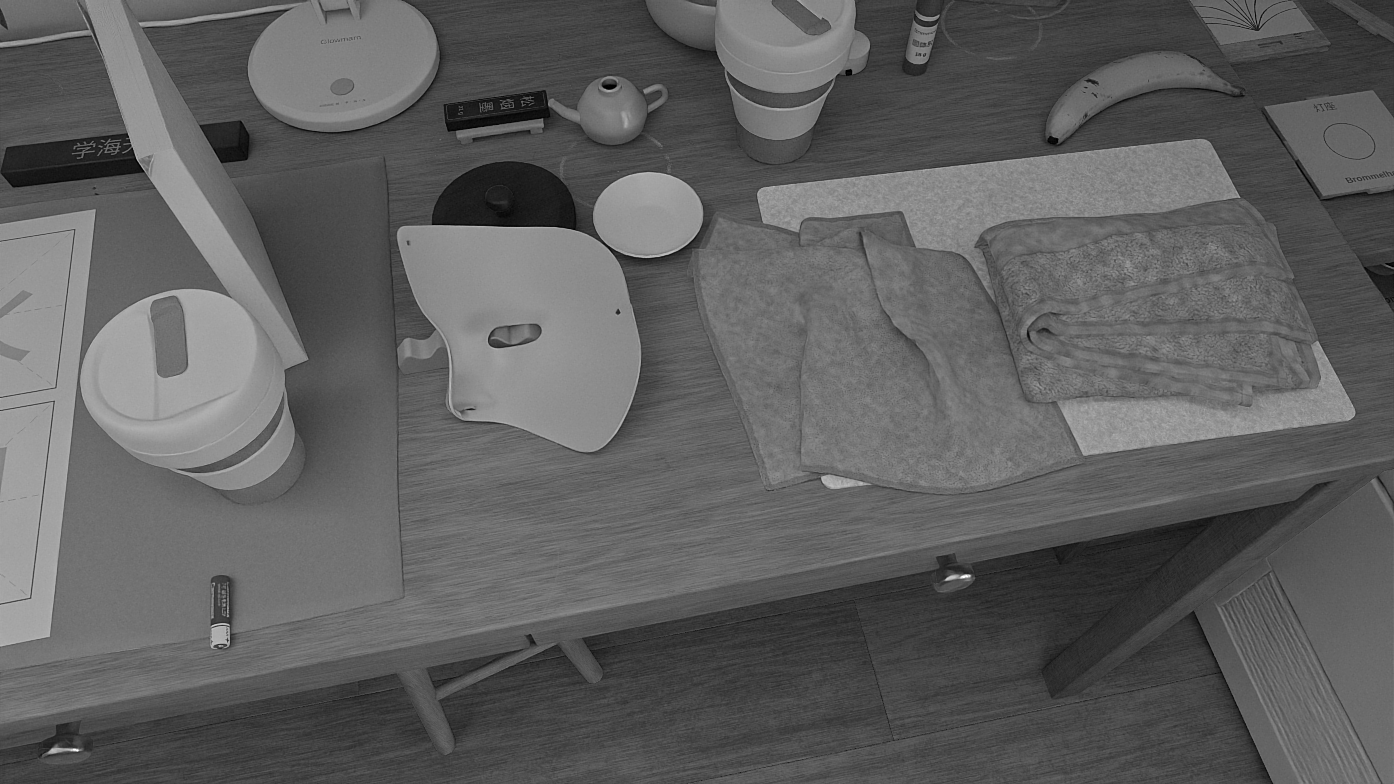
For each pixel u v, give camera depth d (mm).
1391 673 1011
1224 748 1290
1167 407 679
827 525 639
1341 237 755
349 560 626
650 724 1307
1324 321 717
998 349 699
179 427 524
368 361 699
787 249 718
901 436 665
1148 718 1309
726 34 687
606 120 773
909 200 770
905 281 710
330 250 748
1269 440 669
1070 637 1363
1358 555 1029
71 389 687
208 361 548
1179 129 810
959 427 655
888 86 835
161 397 538
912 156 796
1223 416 675
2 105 826
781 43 673
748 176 786
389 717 1312
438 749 1272
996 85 836
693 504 647
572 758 1286
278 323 654
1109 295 686
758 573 624
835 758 1285
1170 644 1358
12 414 678
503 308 688
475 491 652
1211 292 692
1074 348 672
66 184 783
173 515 641
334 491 649
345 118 796
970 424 662
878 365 693
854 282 710
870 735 1299
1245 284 694
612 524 640
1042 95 830
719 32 698
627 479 656
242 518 640
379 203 770
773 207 767
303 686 694
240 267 601
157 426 522
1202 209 738
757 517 642
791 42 675
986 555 741
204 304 566
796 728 1304
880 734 1300
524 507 646
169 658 598
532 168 754
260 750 1291
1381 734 1040
